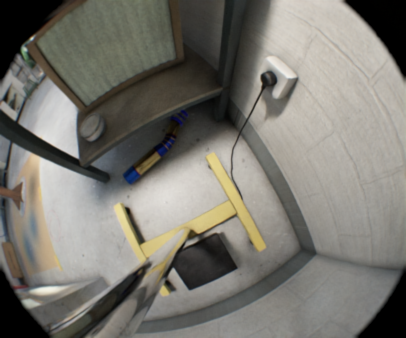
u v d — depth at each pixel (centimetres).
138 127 45.7
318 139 29.0
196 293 53.8
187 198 63.9
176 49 43.4
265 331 22.3
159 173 66.2
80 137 43.9
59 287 36.2
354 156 19.5
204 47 50.4
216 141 69.7
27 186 62.9
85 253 55.9
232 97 58.4
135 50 35.6
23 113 92.8
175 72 50.0
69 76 26.4
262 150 59.2
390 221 9.5
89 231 59.1
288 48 20.7
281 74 24.6
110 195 63.7
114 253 57.3
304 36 14.4
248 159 67.8
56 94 86.7
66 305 18.5
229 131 70.9
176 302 52.3
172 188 64.8
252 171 66.6
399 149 6.1
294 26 14.2
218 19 30.1
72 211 61.0
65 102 81.0
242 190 64.7
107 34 22.8
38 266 45.9
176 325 40.9
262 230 60.7
